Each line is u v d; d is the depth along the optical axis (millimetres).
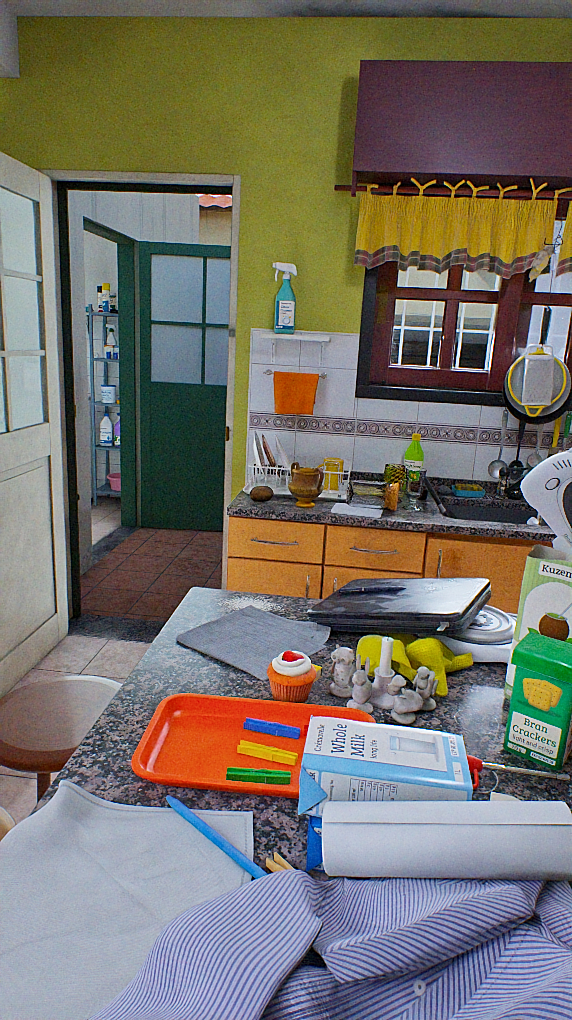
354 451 2697
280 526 2244
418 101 2180
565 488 1029
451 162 2214
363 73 2178
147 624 3238
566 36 2253
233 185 2506
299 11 2293
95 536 4565
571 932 514
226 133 2459
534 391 2377
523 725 865
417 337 4978
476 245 2345
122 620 3267
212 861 669
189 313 5691
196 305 5800
